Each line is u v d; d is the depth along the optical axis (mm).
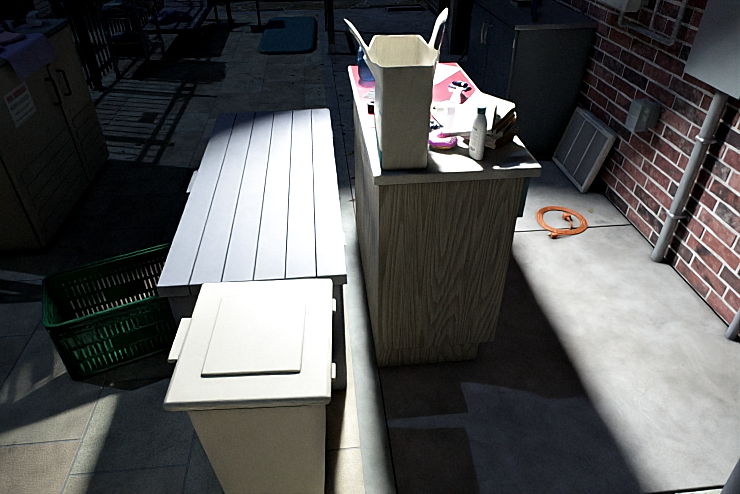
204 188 2155
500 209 1743
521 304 2453
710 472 1761
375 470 1769
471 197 1704
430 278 1888
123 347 2108
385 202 1681
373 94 2182
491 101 1760
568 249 2812
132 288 2359
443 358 2148
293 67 5493
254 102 4647
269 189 2147
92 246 2844
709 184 2394
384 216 1711
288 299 1525
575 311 2413
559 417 1942
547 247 2828
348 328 2325
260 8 7966
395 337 2047
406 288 1904
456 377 2098
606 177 3257
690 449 1832
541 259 2740
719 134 2314
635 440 1862
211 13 7678
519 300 2476
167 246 2334
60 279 2179
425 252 1816
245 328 1428
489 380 2085
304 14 7593
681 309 2421
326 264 1731
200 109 4511
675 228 2643
